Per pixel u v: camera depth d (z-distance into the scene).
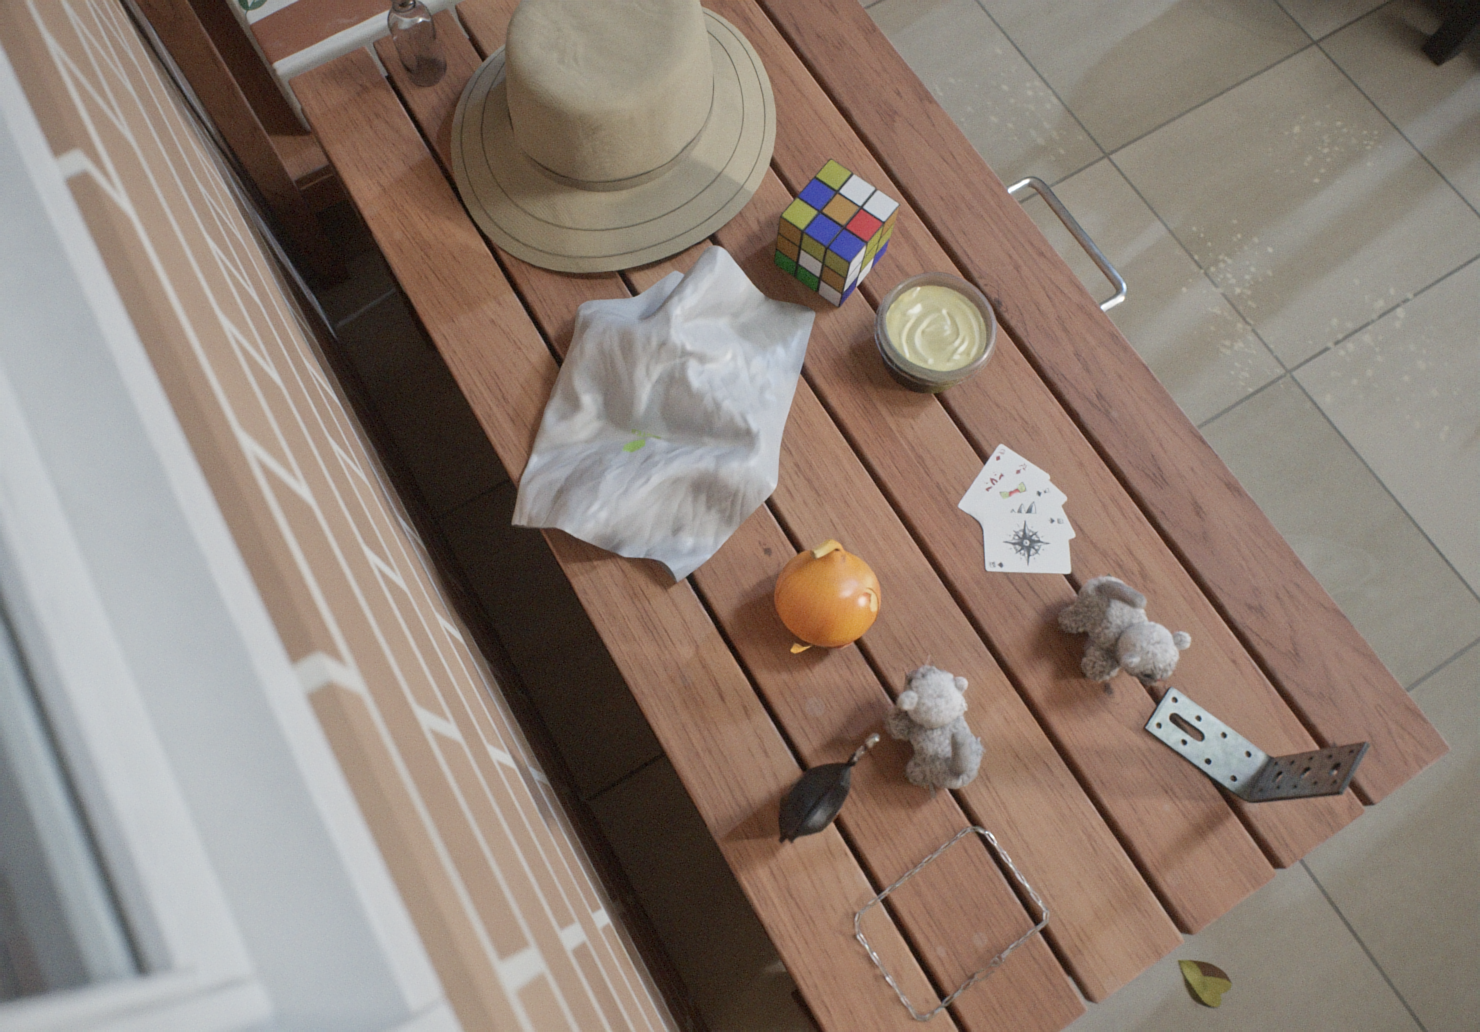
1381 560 1.315
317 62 1.156
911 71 0.981
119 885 0.266
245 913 0.301
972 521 0.841
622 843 1.198
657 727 0.787
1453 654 1.278
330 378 0.950
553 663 1.263
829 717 0.790
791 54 0.986
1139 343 1.408
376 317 1.408
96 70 0.585
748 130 0.935
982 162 0.950
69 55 0.525
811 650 0.806
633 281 0.908
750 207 0.932
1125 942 0.743
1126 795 0.775
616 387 0.832
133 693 0.315
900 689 0.798
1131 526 0.841
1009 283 0.911
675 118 0.852
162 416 0.371
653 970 0.891
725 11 1.001
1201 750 0.782
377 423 1.215
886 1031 0.723
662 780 1.221
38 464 0.338
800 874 0.755
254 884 0.303
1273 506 1.336
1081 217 1.470
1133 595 0.740
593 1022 0.487
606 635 0.808
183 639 0.326
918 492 0.848
